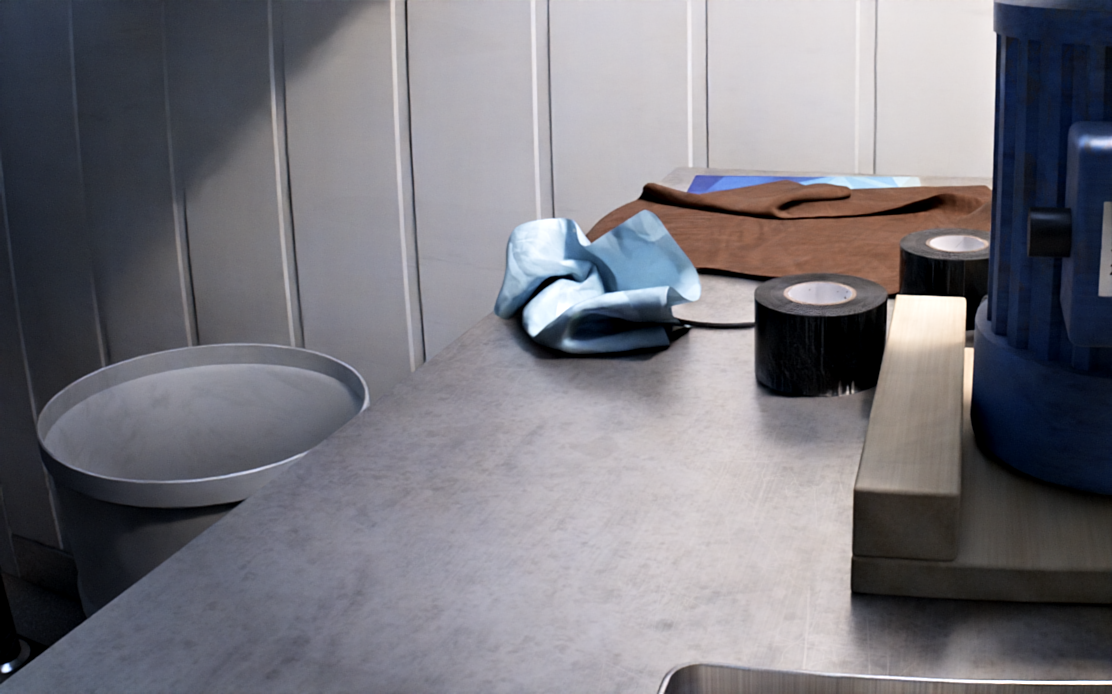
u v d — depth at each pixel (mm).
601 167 1308
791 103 1259
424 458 509
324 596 381
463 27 1328
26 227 1506
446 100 1340
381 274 1379
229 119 1407
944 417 460
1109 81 425
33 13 1469
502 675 342
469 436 538
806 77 1254
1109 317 383
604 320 683
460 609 382
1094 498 438
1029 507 434
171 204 1440
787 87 1259
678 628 377
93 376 1187
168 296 1456
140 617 348
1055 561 390
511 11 1314
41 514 1564
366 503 459
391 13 1346
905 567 396
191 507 957
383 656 347
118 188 1458
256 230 1413
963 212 1007
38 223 1500
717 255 880
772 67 1260
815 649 364
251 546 411
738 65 1267
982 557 396
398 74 1355
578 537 443
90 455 1152
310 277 1401
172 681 314
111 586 970
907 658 357
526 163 1326
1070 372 433
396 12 1348
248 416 1331
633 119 1296
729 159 1278
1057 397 437
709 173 1200
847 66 1244
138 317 1472
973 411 495
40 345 1523
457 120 1339
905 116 1236
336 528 434
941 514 392
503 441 535
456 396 589
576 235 754
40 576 1579
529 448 528
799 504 476
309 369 1333
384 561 411
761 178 1170
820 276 669
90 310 1492
